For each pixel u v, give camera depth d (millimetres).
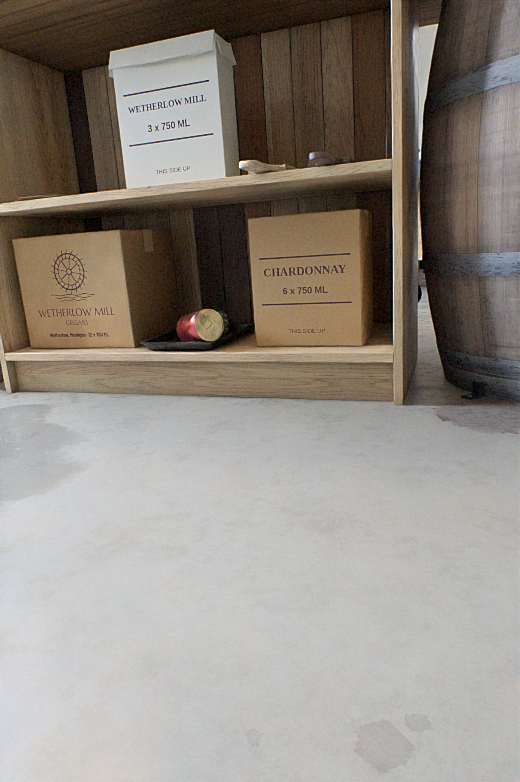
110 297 1485
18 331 1623
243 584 621
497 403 1206
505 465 887
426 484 839
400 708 443
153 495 865
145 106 1309
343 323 1311
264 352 1320
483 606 557
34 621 581
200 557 682
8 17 1342
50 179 1733
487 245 1113
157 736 432
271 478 899
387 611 559
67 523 792
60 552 715
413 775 386
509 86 1015
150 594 614
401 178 1114
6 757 422
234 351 1359
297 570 641
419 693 456
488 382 1234
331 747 413
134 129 1333
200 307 1840
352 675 480
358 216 1235
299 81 1554
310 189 1412
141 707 461
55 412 1375
